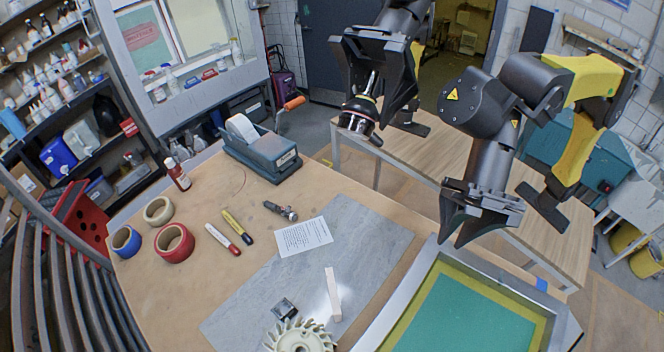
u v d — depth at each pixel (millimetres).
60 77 948
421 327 384
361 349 339
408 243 519
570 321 828
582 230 432
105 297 445
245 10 1759
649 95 585
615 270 988
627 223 991
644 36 425
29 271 225
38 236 293
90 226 1162
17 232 224
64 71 1087
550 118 188
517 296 371
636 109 717
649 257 752
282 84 2502
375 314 414
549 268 408
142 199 853
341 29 1971
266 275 484
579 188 1384
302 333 362
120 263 497
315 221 579
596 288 961
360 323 404
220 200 646
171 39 1663
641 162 777
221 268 498
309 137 2356
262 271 491
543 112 180
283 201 631
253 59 2018
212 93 1824
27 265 227
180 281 472
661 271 689
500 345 326
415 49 504
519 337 326
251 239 535
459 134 751
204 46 1941
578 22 754
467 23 4256
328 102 2737
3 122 660
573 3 704
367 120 275
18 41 653
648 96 595
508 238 488
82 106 1476
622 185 779
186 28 1720
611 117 201
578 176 359
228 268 498
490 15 3807
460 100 200
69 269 350
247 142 659
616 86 168
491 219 240
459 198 263
